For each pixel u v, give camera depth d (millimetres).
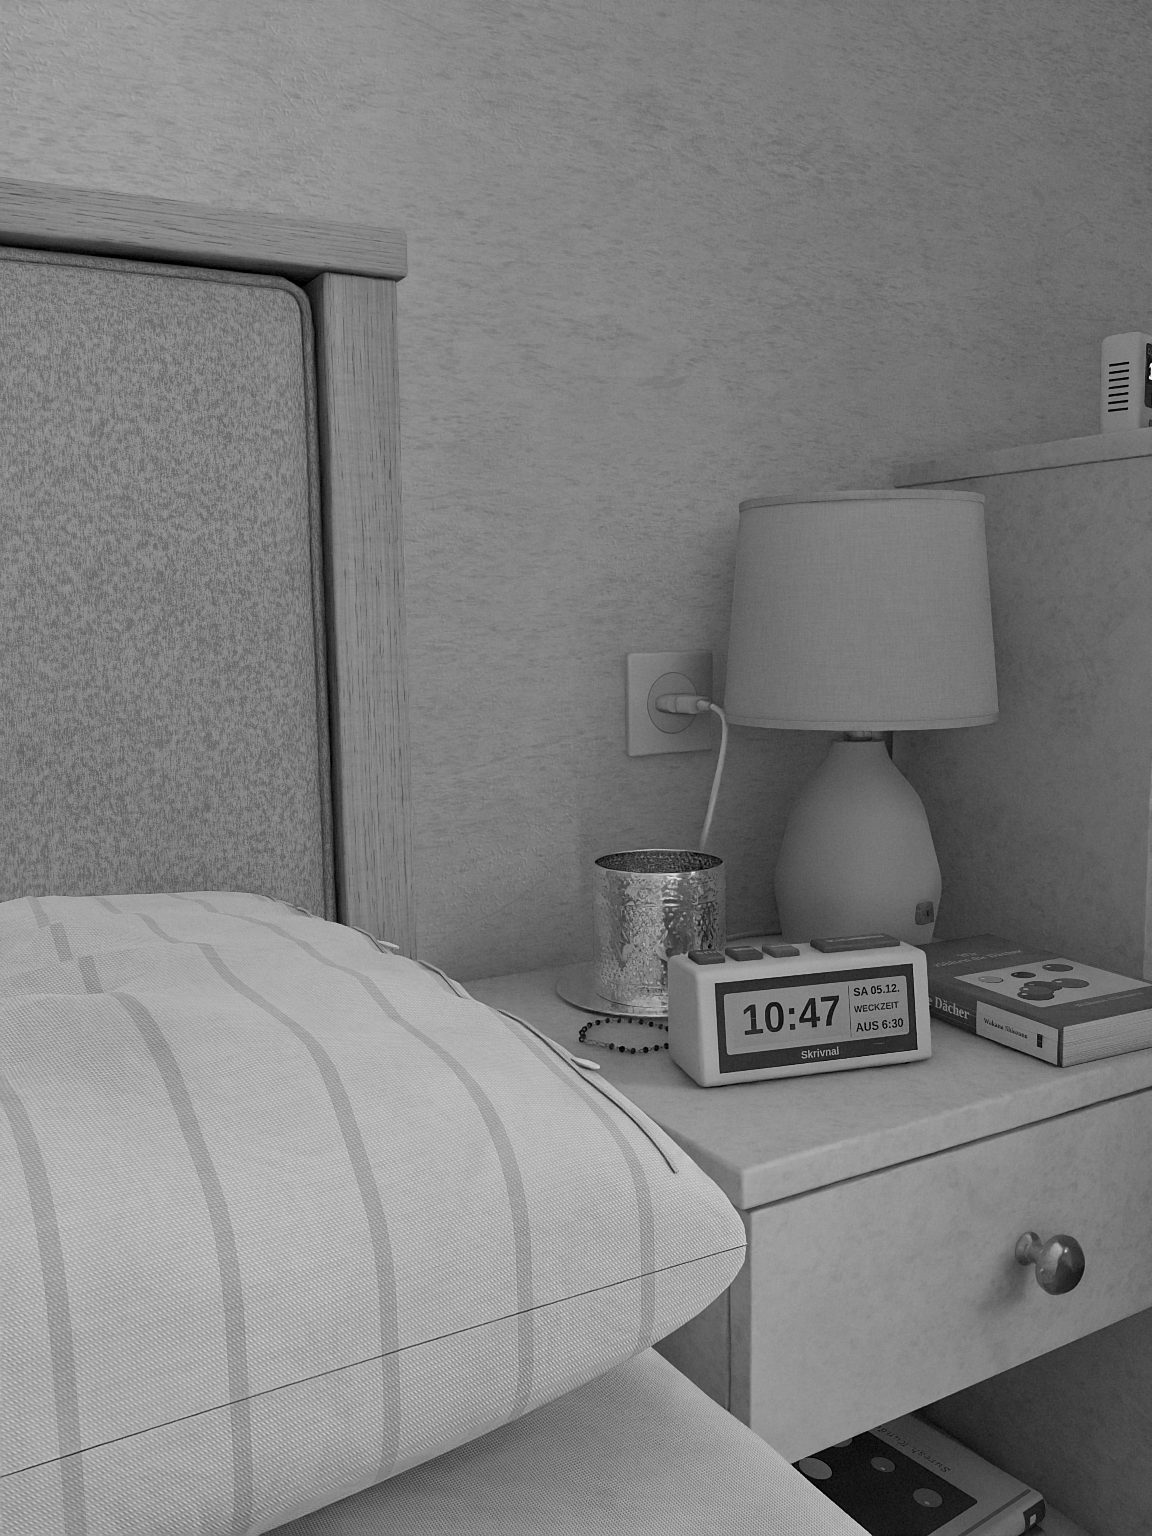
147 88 831
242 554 808
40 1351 331
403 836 873
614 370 1022
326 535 839
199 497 791
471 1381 397
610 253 1010
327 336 816
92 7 811
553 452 1001
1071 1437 973
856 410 1147
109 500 764
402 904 877
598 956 932
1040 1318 768
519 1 953
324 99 889
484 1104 416
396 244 826
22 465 738
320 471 841
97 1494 341
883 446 1166
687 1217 432
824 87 1098
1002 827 1072
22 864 758
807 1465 984
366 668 849
